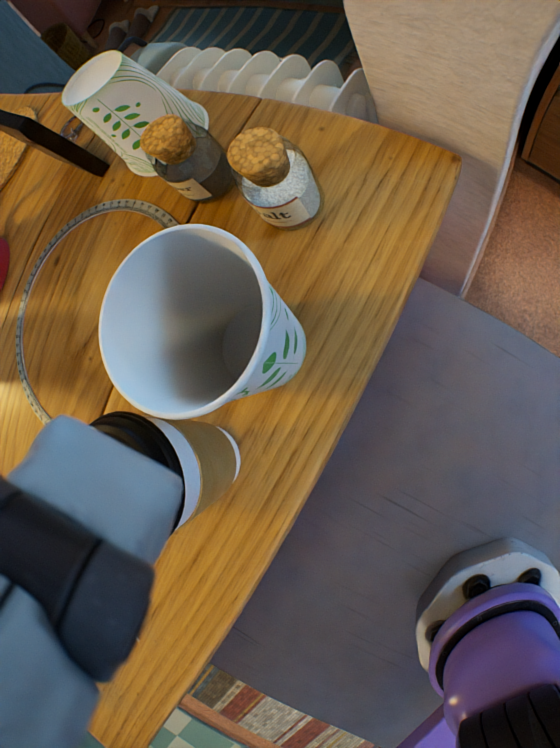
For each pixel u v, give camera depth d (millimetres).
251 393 210
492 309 917
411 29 147
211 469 217
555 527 318
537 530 324
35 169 364
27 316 346
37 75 595
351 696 367
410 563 362
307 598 389
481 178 272
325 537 387
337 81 473
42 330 338
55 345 332
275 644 397
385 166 254
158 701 294
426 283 369
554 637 198
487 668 198
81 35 1302
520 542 320
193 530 286
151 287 203
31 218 356
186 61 514
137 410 302
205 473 208
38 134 236
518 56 130
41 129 235
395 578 365
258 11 1142
